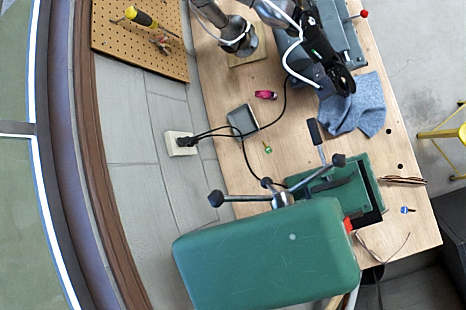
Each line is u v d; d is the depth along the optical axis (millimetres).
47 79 398
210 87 952
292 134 935
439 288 1434
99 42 477
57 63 400
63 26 408
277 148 931
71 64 409
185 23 940
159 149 645
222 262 320
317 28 670
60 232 350
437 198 1708
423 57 1873
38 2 378
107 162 460
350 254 337
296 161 927
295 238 323
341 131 874
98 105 470
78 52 419
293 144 932
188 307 530
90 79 450
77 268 357
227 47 828
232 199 368
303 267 320
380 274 1531
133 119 574
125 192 486
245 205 916
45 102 386
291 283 318
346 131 934
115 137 501
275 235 323
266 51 954
